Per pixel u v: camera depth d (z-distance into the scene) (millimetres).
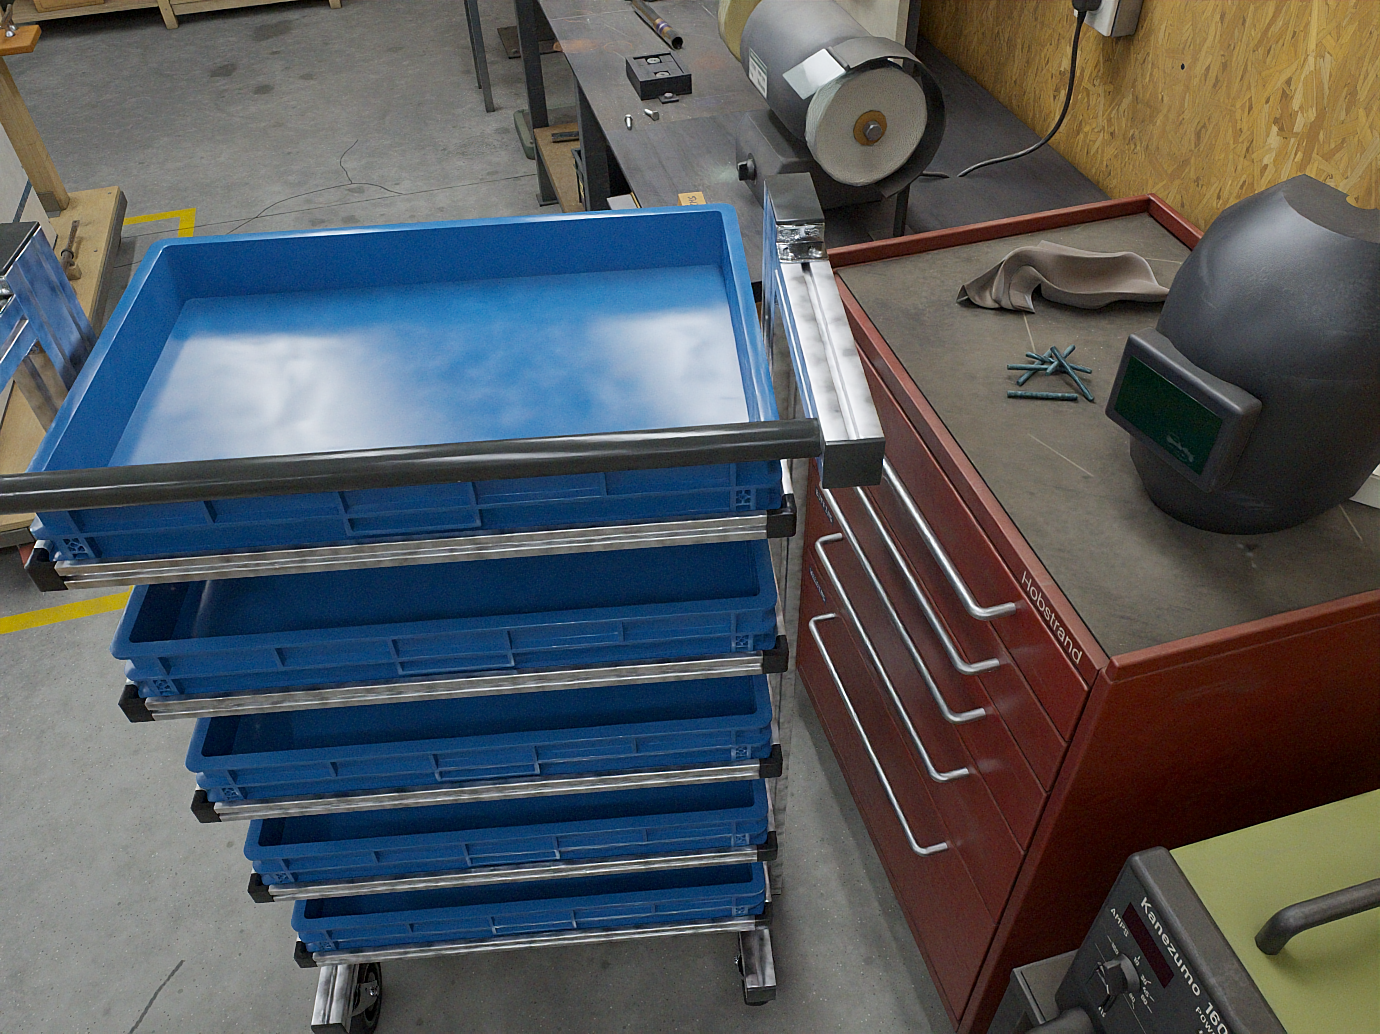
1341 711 1025
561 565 1091
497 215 3321
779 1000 1601
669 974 1633
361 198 3427
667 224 1111
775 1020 1580
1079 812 1021
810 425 726
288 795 1122
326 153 3664
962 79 1831
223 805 1107
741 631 982
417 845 1207
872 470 720
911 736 1238
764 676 1133
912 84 1289
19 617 2192
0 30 2810
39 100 4057
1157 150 1430
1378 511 995
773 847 1254
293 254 1104
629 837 1241
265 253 1101
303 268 1116
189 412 992
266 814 1120
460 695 1000
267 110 3930
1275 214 844
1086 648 897
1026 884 1114
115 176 3589
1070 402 1123
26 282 883
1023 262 1238
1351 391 825
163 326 1071
